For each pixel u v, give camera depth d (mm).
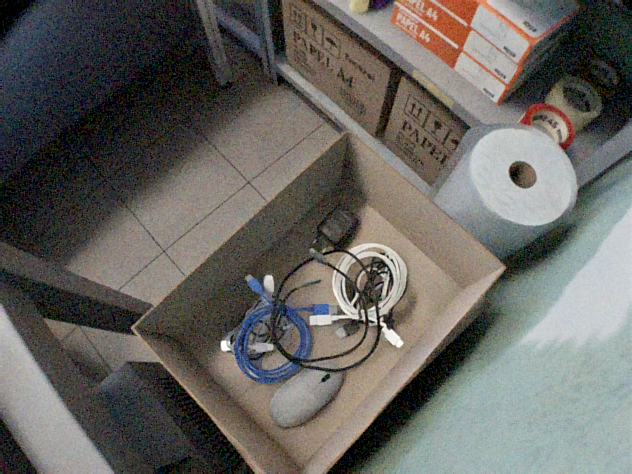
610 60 724
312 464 412
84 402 362
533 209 479
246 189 1123
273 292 462
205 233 1088
